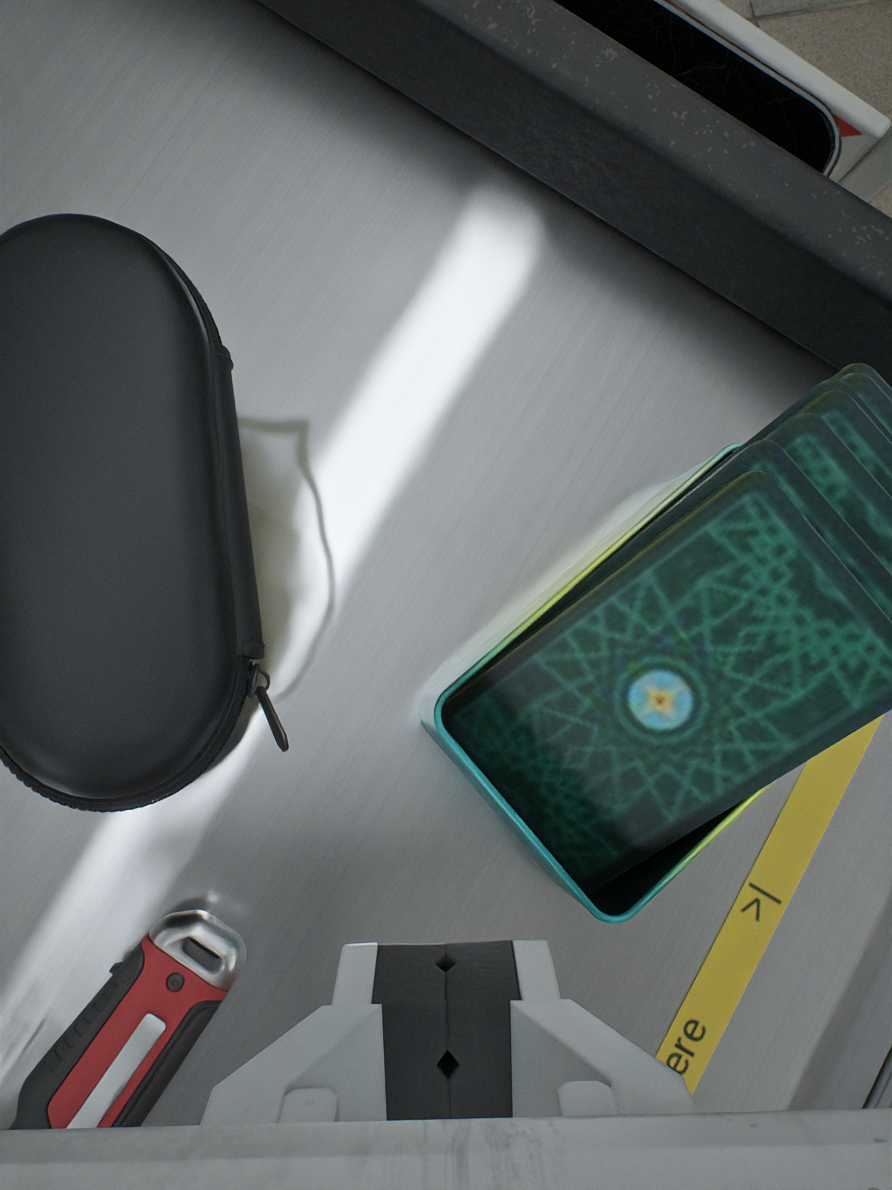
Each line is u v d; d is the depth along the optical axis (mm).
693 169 277
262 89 315
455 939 293
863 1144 80
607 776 272
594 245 323
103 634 232
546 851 256
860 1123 83
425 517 306
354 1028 113
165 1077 262
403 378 310
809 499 248
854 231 279
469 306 316
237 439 262
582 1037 109
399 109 320
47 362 236
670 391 320
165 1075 262
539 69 275
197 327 250
